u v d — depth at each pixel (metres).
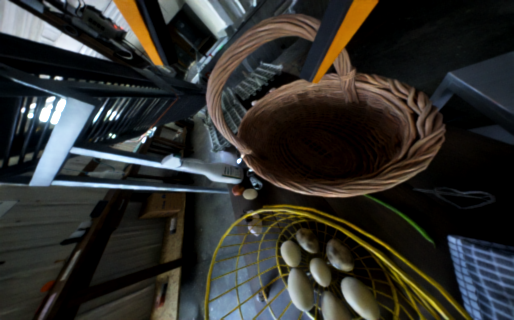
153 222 1.707
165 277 1.280
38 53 0.275
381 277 0.214
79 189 1.453
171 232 1.515
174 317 1.016
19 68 0.247
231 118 0.720
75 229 1.245
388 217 0.240
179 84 0.782
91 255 0.957
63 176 0.429
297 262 0.260
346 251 0.226
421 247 0.205
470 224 0.191
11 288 0.889
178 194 1.832
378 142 0.305
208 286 0.211
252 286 0.317
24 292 0.906
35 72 0.272
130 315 1.118
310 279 0.258
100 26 0.871
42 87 0.225
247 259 0.354
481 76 0.287
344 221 0.162
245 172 0.520
